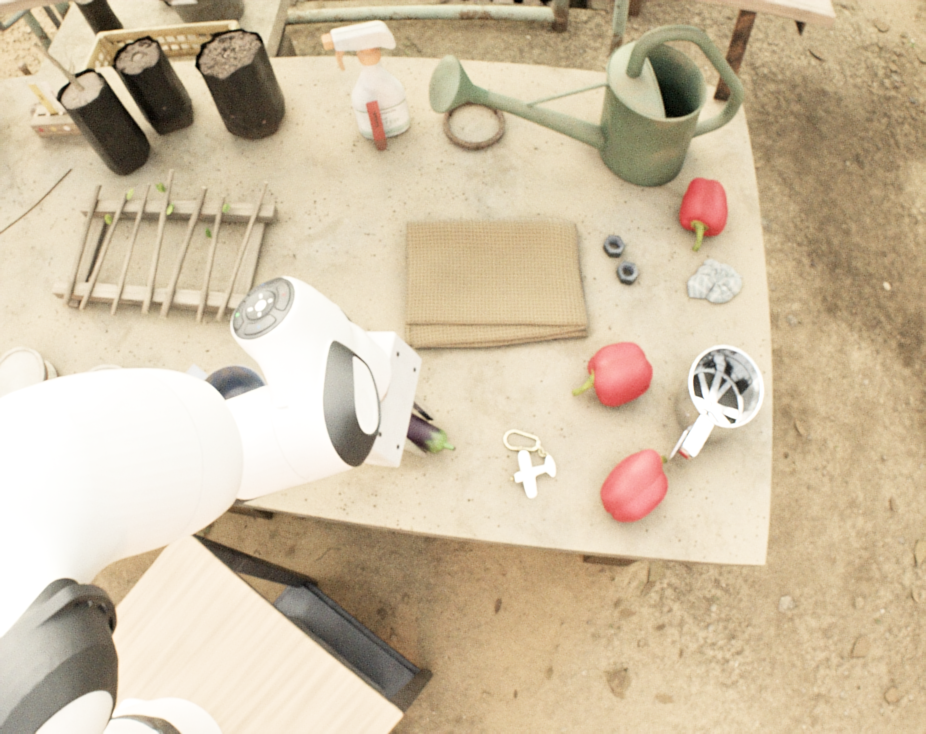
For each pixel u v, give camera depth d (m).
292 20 2.280
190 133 1.229
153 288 1.085
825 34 1.861
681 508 0.828
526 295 0.959
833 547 1.385
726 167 0.969
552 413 0.916
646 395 0.891
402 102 1.059
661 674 1.413
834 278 1.607
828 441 1.477
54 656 0.295
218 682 0.874
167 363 1.079
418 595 1.628
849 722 1.206
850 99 1.758
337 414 0.617
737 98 0.863
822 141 1.747
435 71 0.923
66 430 0.346
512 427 0.924
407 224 1.027
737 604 1.415
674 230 0.958
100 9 1.896
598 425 0.895
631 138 0.911
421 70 1.163
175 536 0.420
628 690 1.421
